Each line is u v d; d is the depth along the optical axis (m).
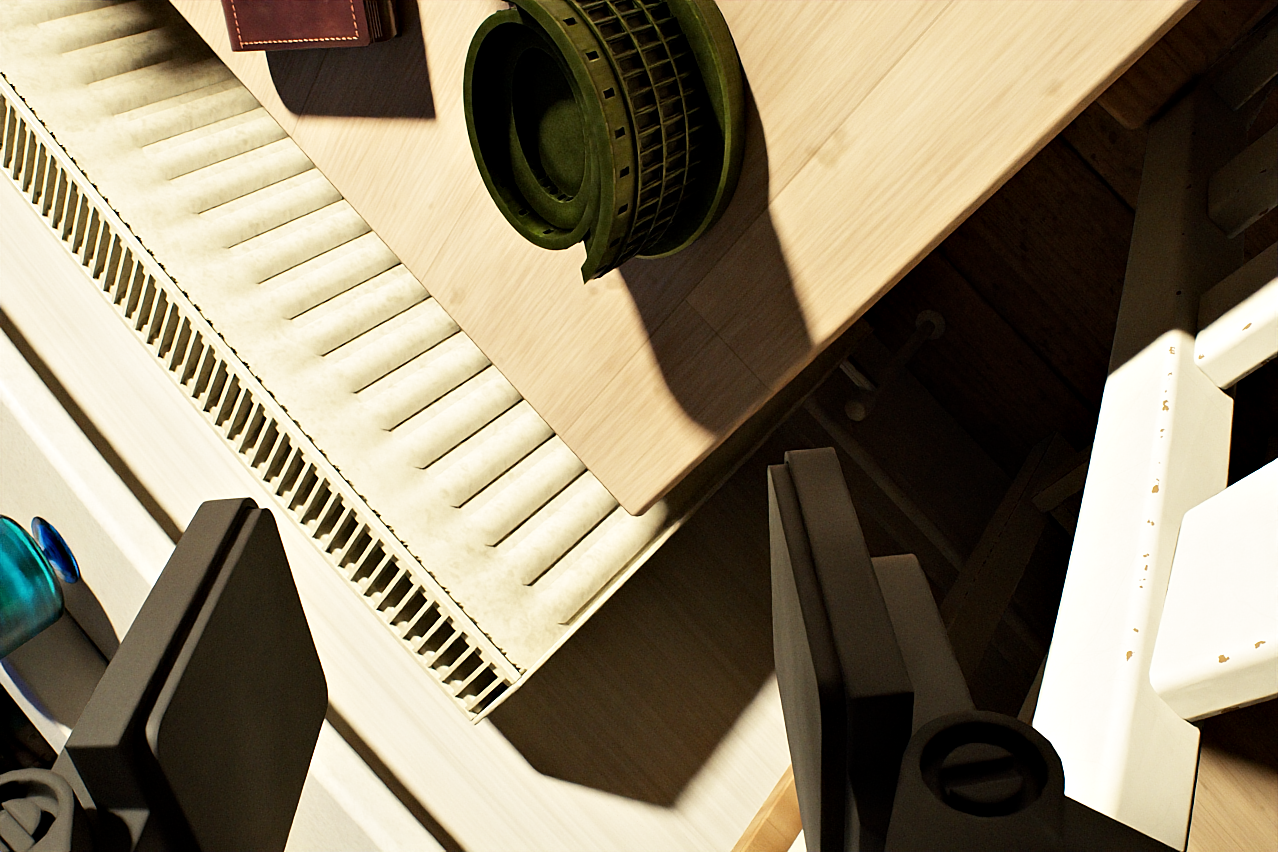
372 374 0.704
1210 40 0.500
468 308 0.439
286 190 0.758
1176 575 0.244
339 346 0.708
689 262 0.370
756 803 0.811
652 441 0.416
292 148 0.776
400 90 0.407
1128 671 0.224
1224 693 0.212
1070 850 0.076
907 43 0.295
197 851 0.092
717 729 0.832
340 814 0.619
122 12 0.763
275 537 0.119
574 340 0.415
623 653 0.828
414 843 0.616
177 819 0.090
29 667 0.702
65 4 0.739
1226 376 0.321
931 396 1.192
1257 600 0.211
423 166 0.418
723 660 0.872
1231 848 0.531
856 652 0.086
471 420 0.723
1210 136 0.477
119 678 0.091
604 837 0.734
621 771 0.770
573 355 0.419
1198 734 0.223
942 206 0.311
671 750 0.800
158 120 0.725
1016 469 1.179
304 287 0.712
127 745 0.085
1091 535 0.282
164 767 0.087
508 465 0.724
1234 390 0.333
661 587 0.882
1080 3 0.265
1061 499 1.007
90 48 0.736
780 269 0.351
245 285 0.689
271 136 0.775
